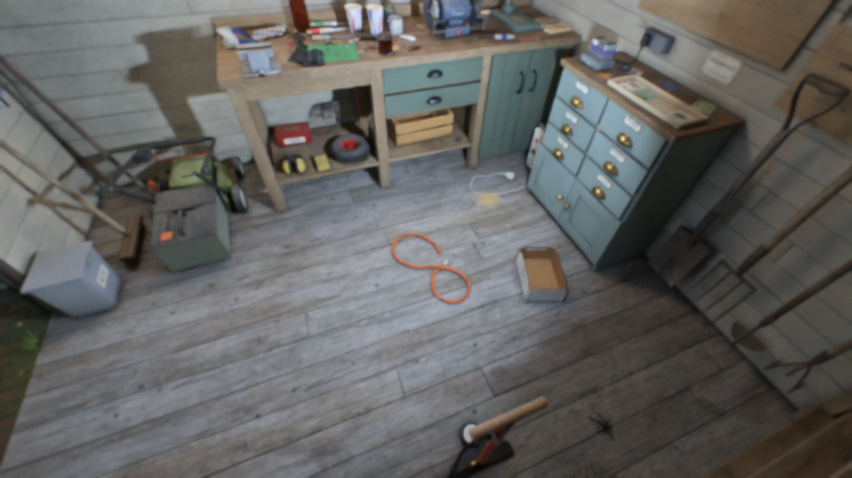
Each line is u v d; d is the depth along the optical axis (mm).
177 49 2011
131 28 1877
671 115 1494
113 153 2260
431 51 1961
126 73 2001
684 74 1707
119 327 1756
